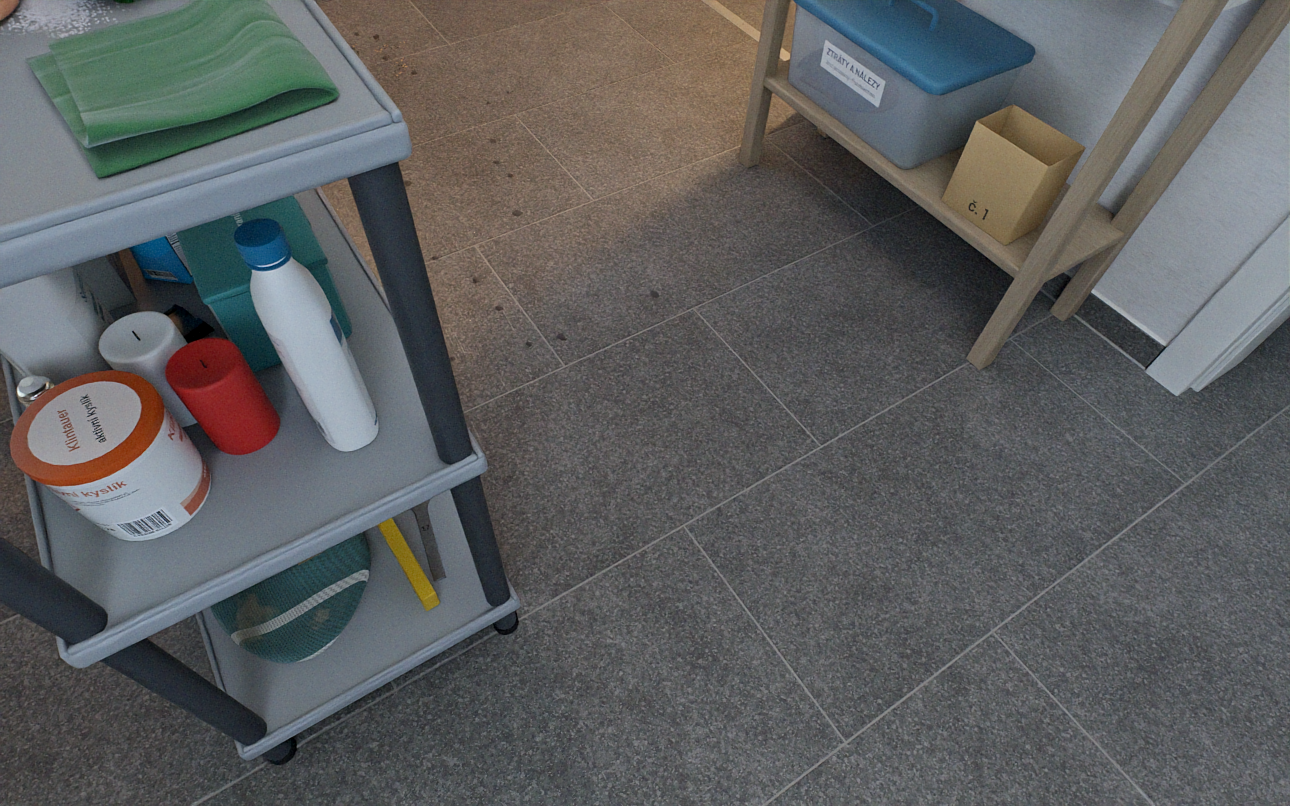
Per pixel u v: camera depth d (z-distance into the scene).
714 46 2.019
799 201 1.641
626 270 1.495
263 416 0.677
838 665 1.042
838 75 1.381
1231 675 1.051
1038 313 1.461
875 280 1.501
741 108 1.848
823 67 1.406
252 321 0.697
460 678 1.015
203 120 0.387
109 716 0.972
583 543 1.139
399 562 0.965
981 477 1.232
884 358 1.379
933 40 1.282
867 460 1.245
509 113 1.804
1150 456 1.268
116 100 0.398
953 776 0.962
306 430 0.708
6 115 0.406
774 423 1.284
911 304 1.464
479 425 1.262
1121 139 0.987
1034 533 1.174
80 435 0.564
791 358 1.372
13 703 0.978
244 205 0.398
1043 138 1.200
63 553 0.628
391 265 0.491
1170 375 1.342
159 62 0.424
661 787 0.944
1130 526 1.188
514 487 1.193
